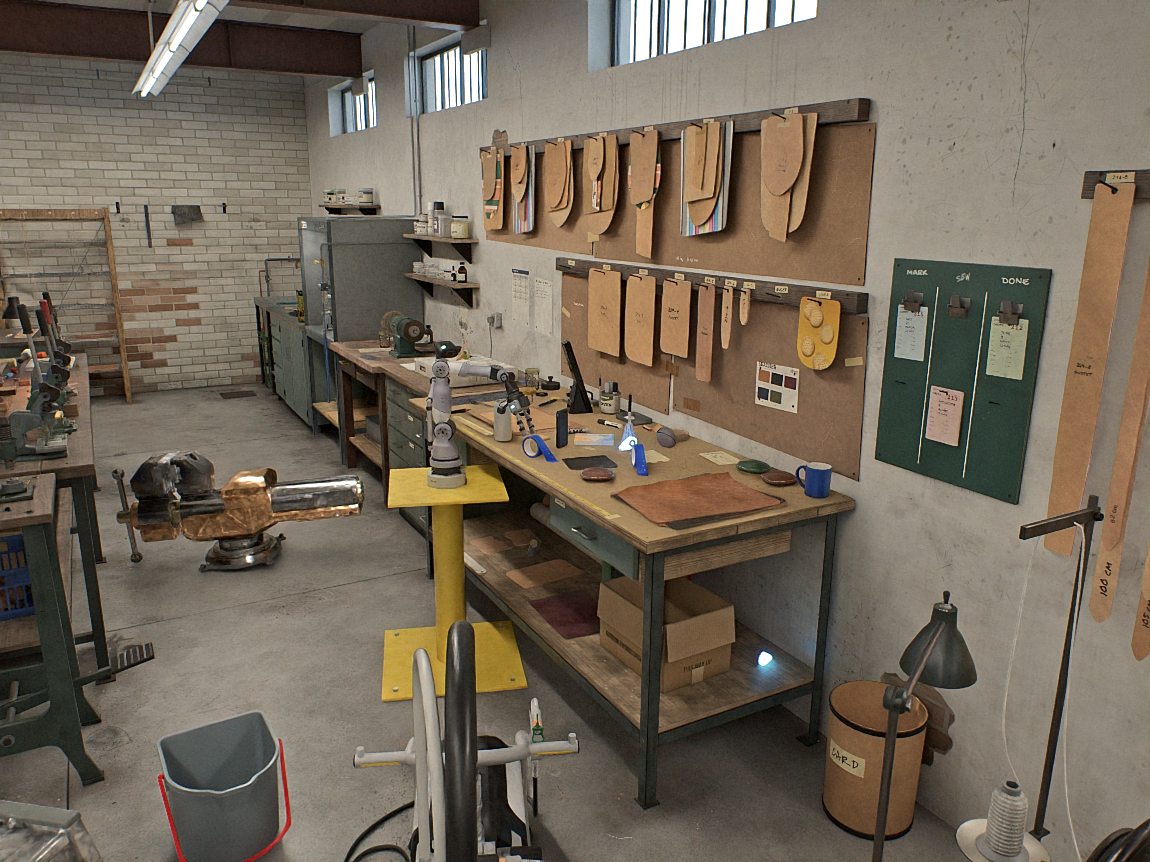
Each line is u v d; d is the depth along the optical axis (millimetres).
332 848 2443
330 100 7642
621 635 2921
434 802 1383
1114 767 2097
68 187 7604
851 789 2480
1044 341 2127
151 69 5822
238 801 2316
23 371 4704
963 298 2293
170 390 8329
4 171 7356
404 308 5976
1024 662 2277
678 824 2548
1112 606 2056
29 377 4546
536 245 4438
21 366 4844
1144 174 1839
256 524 4301
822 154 2676
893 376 2527
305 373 6660
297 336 6734
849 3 2526
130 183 7824
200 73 7897
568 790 2692
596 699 2812
